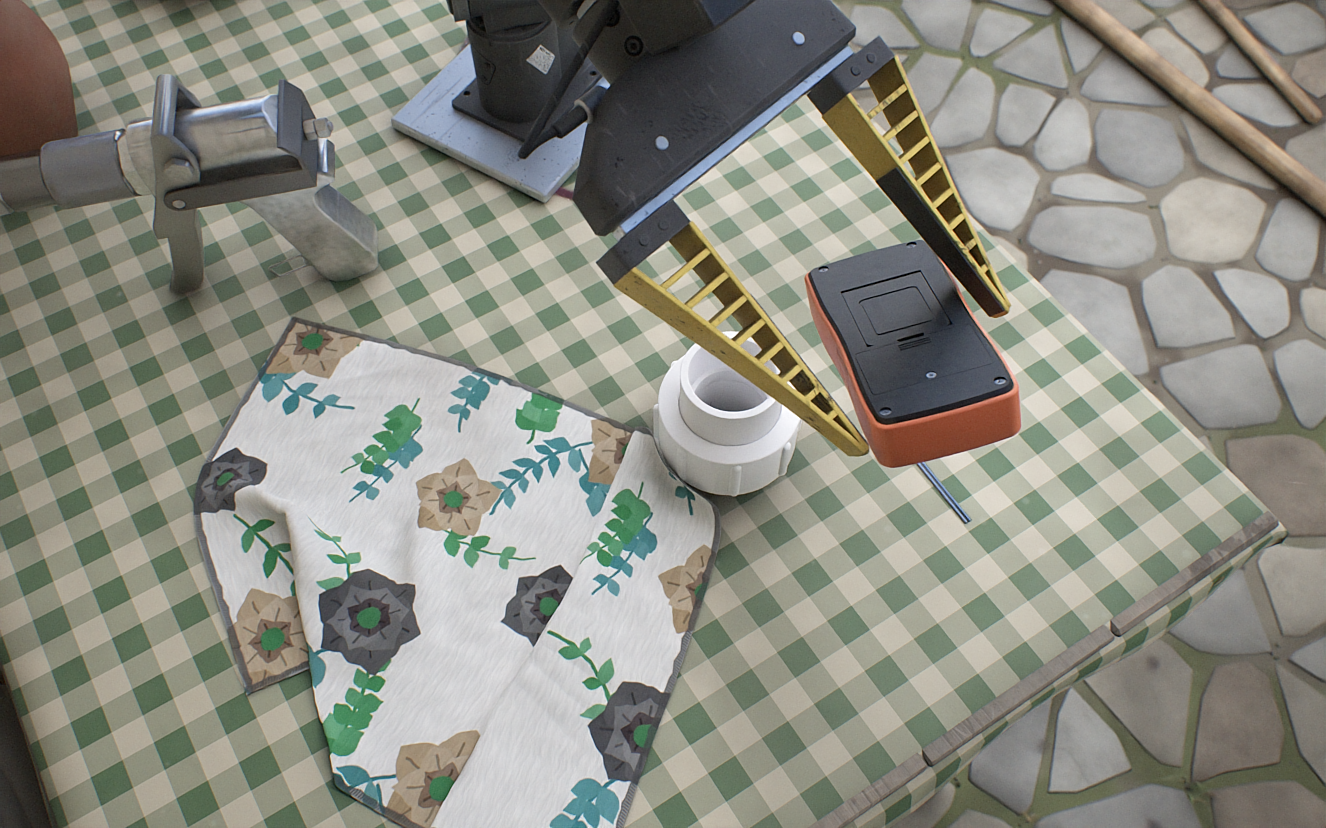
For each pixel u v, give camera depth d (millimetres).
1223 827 1341
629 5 439
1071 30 2042
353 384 777
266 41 955
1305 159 1881
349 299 816
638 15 439
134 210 860
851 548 714
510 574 705
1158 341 1696
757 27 494
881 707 662
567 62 892
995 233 1810
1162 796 1358
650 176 465
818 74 518
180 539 720
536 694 660
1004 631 685
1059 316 804
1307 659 1444
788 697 665
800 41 499
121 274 829
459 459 747
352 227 790
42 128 830
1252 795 1359
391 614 682
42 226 853
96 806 636
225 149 698
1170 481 736
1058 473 740
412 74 934
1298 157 1884
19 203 712
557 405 768
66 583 705
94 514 729
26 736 660
